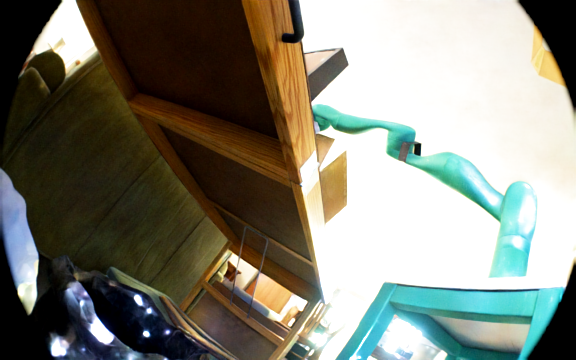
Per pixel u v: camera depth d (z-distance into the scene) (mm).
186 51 327
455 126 1897
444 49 1467
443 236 3096
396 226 3656
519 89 1228
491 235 2441
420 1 1289
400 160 719
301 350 3318
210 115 436
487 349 370
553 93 1002
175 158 787
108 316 479
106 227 728
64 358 211
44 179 482
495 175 1909
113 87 586
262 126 369
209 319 1088
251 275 2975
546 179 1464
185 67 363
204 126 420
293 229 639
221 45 279
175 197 970
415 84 1874
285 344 906
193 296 1090
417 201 2956
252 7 162
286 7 180
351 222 4431
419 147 728
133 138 718
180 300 1229
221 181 702
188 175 864
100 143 621
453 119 1863
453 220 2750
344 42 1975
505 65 1195
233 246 1194
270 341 1001
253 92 319
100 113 584
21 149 389
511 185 428
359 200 3758
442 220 2889
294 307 3167
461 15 1170
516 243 344
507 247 355
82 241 650
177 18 276
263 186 541
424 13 1347
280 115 251
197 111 453
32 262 180
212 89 369
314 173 357
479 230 2540
